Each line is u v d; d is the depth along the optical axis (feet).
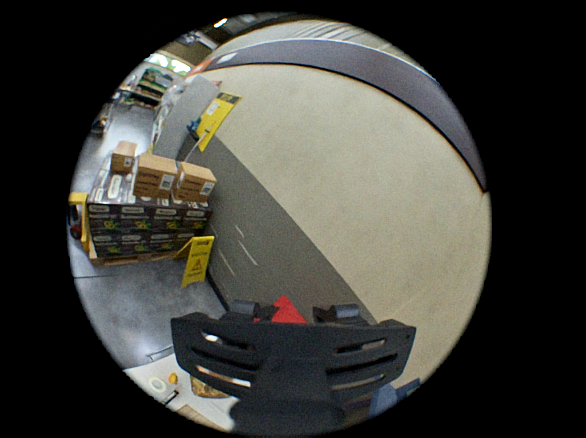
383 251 2.137
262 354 0.166
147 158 2.061
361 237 2.351
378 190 2.179
